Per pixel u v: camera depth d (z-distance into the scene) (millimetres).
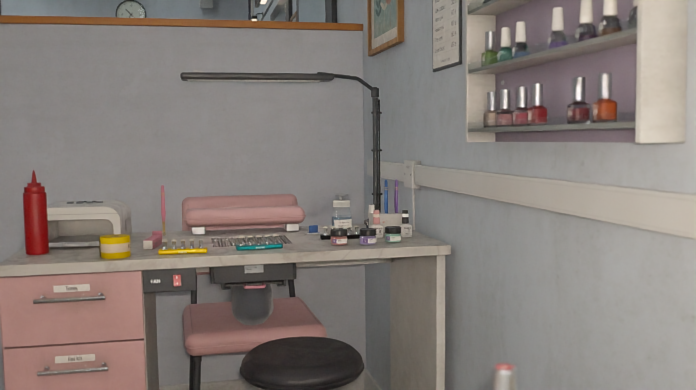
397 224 2010
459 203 1763
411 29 2107
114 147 2519
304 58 2656
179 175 2580
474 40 1498
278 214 2031
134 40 2508
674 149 961
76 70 2469
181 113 2565
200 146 2590
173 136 2565
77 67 2469
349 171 2730
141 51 2516
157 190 2566
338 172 2720
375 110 2146
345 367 1744
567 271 1254
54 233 1889
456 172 1719
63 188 2488
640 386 1049
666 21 916
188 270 1615
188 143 2579
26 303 1539
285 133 2660
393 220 2006
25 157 2451
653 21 912
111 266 1570
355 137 2725
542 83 1311
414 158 2114
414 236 1919
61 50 2453
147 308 1720
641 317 1044
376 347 2630
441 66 1842
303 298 2725
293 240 1866
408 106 2158
